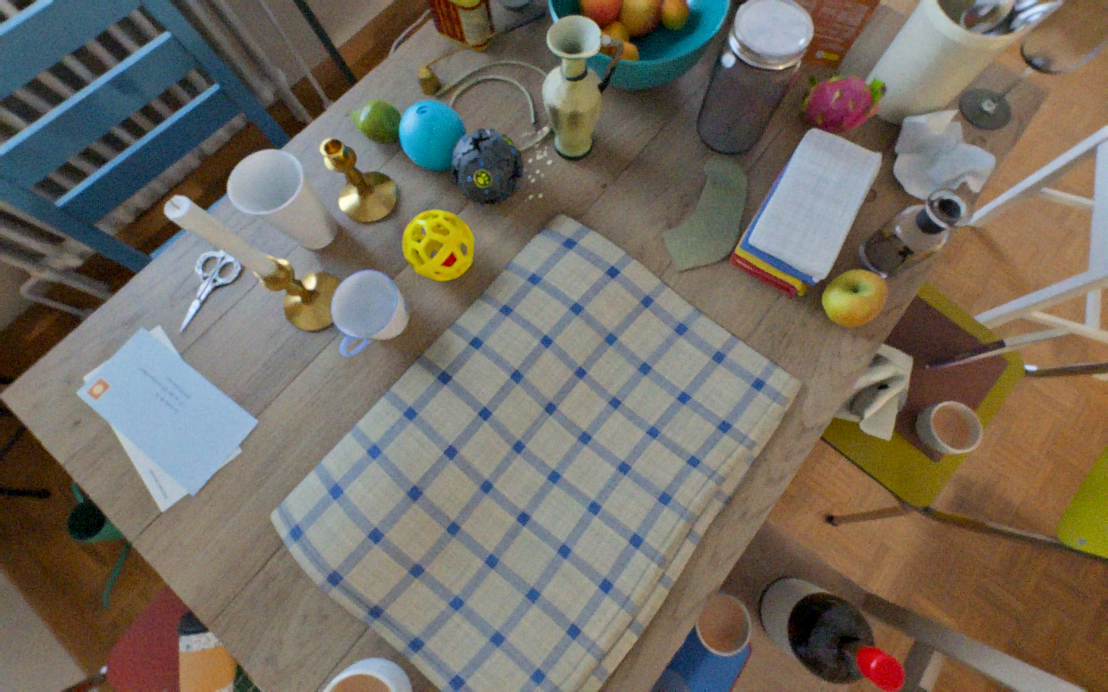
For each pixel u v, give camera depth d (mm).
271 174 595
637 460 567
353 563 513
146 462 580
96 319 633
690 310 622
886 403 838
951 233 654
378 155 699
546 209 671
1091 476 661
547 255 630
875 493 1273
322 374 609
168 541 556
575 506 554
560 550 540
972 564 1223
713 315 625
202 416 594
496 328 600
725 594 742
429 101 623
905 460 861
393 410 576
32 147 757
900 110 679
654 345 607
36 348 1411
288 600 537
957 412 839
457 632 519
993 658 595
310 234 619
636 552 539
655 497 555
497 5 775
